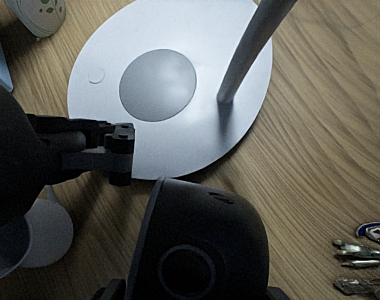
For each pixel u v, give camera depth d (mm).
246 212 109
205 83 237
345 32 229
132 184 264
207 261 98
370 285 204
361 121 218
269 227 225
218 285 96
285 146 227
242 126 224
